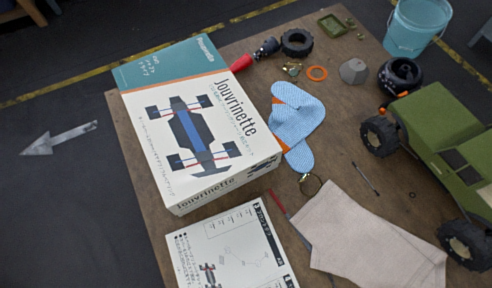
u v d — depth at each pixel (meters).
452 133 0.626
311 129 0.796
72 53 1.996
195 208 0.708
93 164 1.601
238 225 0.684
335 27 0.973
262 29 2.028
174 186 0.628
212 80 0.758
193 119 0.705
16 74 1.927
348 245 0.654
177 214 0.672
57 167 1.601
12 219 1.477
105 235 1.421
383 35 1.956
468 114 0.646
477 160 0.541
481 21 1.975
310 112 0.809
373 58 0.908
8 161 1.631
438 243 0.653
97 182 1.551
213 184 0.627
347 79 0.860
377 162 0.748
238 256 0.654
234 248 0.662
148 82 0.764
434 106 0.659
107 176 1.564
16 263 1.378
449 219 0.676
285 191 0.723
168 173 0.643
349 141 0.779
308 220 0.681
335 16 0.978
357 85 0.863
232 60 0.927
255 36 0.972
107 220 1.454
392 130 0.670
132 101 0.737
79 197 1.516
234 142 0.671
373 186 0.719
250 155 0.655
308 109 0.803
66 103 1.801
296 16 2.074
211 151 0.663
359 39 0.944
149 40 2.024
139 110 0.724
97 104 1.788
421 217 0.680
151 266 1.347
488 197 0.544
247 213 0.695
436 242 0.654
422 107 0.660
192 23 2.085
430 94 0.675
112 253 1.380
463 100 1.694
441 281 0.616
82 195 1.520
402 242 0.641
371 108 0.824
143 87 0.757
